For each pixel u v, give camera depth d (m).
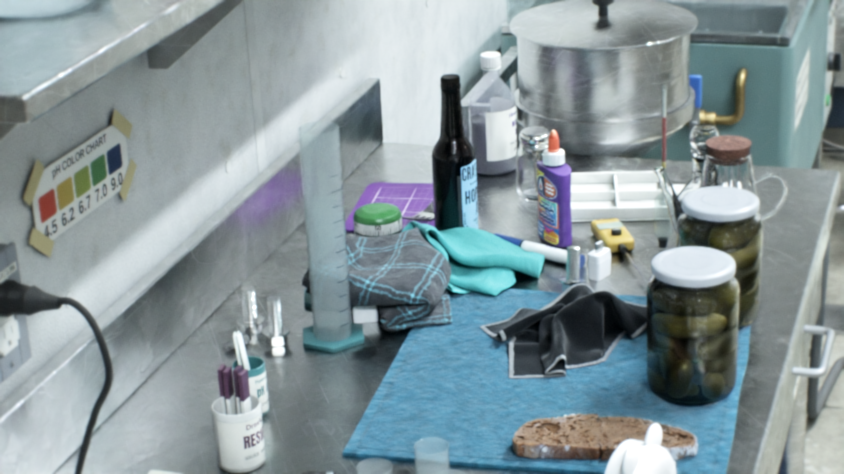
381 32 2.659
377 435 1.769
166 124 1.975
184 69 2.009
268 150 2.268
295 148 2.311
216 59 2.091
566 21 2.562
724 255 1.783
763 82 2.877
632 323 1.949
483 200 2.379
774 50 2.850
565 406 1.808
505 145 2.450
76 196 1.780
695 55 2.895
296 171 2.296
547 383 1.858
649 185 2.391
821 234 2.215
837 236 4.462
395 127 2.757
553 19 2.581
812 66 3.187
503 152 2.453
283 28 2.285
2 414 1.642
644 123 2.507
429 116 2.924
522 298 2.063
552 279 2.121
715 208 1.906
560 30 2.529
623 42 2.469
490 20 3.240
